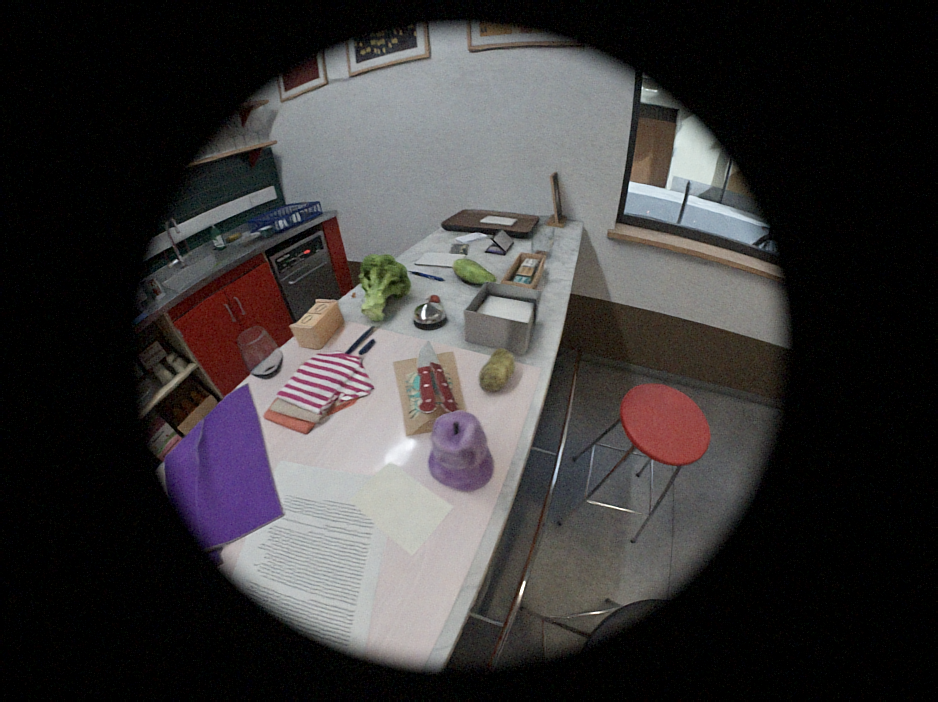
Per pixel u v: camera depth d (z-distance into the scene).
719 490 1.098
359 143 1.531
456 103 1.212
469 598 0.281
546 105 1.080
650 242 1.243
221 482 0.384
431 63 1.103
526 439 0.455
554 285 0.837
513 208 1.478
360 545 0.330
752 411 1.423
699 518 1.019
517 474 0.409
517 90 1.078
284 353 0.644
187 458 0.409
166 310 1.021
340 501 0.378
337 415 0.502
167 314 1.054
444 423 0.354
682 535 0.979
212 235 1.433
